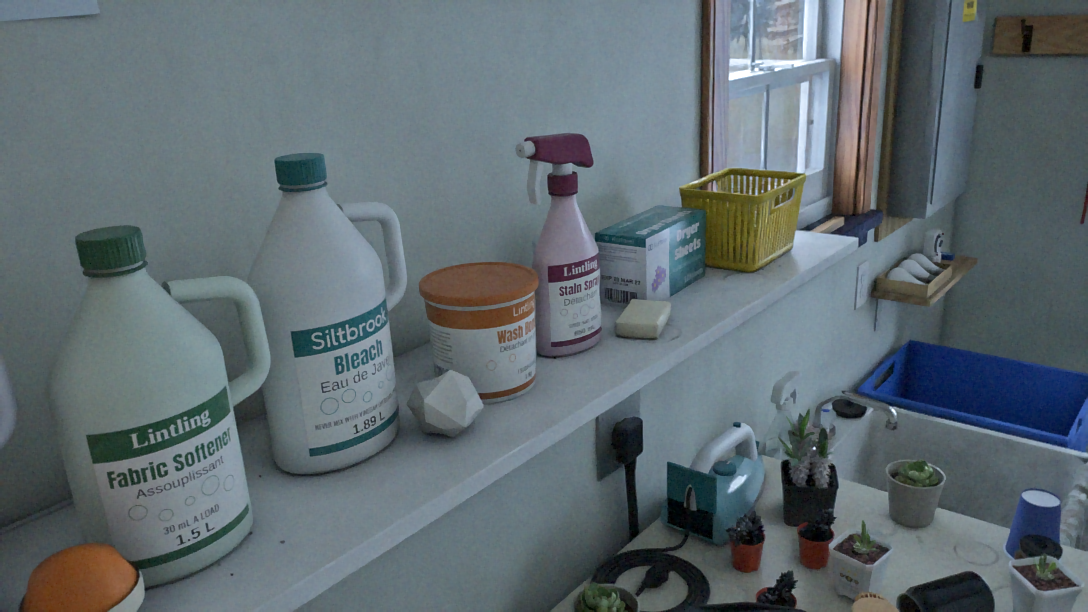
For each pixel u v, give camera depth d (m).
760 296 1.127
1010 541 1.322
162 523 0.594
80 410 0.556
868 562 1.215
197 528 0.611
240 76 0.786
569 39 1.138
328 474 0.747
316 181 0.703
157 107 0.732
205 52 0.757
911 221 2.440
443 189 1.008
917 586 1.173
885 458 2.095
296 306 0.692
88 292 0.568
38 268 0.682
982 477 1.961
